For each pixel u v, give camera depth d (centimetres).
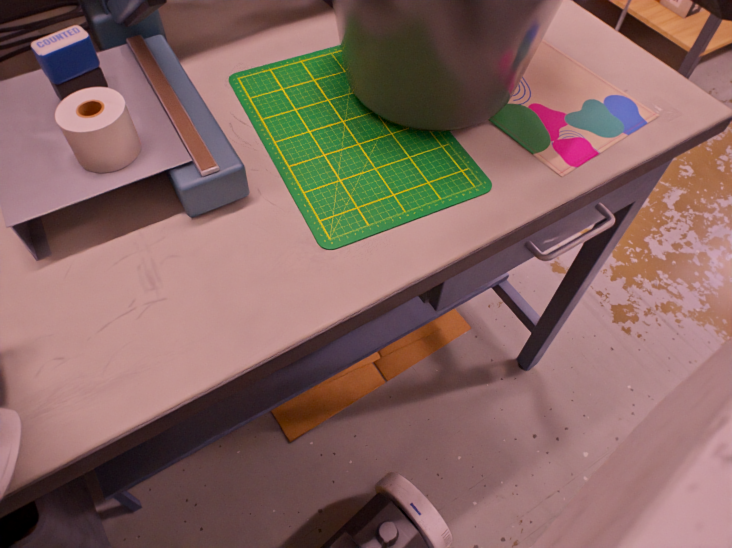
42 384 54.6
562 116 78.6
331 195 69.0
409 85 67.0
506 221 67.6
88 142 57.8
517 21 59.2
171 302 60.2
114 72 71.6
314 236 65.3
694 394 10.9
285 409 146.0
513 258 79.8
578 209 73.6
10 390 54.1
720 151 206.6
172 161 62.7
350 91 80.4
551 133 76.5
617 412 148.1
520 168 72.8
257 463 138.7
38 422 52.4
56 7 91.9
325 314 59.8
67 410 53.1
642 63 86.5
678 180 197.4
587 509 11.6
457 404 148.5
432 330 159.3
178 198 68.7
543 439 143.6
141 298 60.4
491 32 59.4
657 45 244.5
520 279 171.8
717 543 5.5
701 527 5.7
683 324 163.8
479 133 76.5
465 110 70.4
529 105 79.8
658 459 8.6
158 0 48.5
